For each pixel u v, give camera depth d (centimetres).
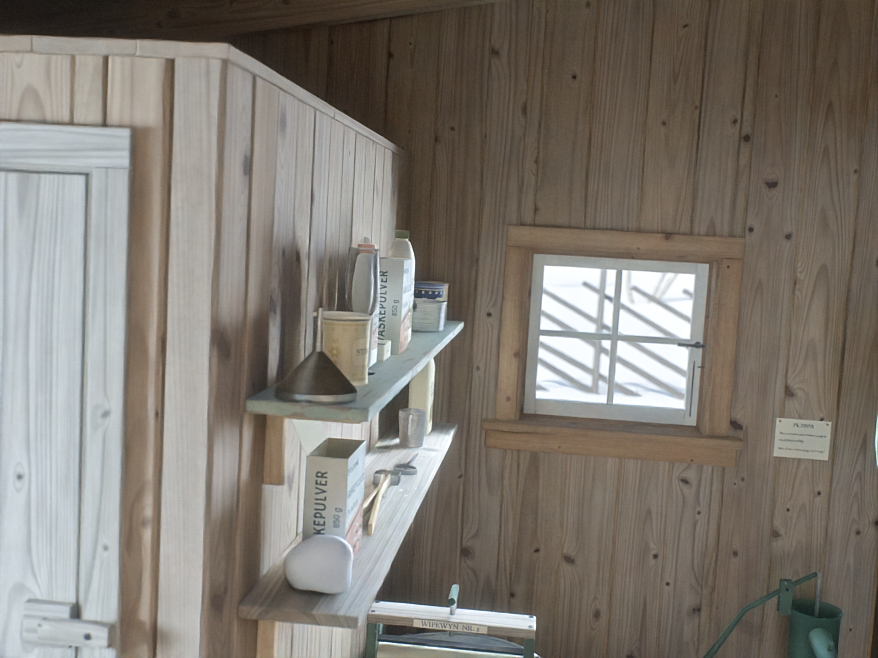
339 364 158.2
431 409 276.5
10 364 133.0
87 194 130.2
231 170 130.9
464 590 301.9
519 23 285.4
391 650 220.7
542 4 284.4
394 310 201.6
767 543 290.4
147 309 130.3
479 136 289.7
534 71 286.2
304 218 171.1
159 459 133.4
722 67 280.2
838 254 281.3
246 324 141.5
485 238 291.9
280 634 173.8
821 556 289.2
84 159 127.9
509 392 293.5
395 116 291.9
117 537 131.9
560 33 284.6
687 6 280.0
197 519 131.9
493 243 291.8
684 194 284.6
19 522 134.8
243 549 147.1
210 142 127.3
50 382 132.6
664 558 295.1
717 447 285.0
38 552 134.9
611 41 283.1
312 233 176.6
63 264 130.9
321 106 176.7
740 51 279.3
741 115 280.9
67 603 134.3
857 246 280.3
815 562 289.5
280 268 157.5
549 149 287.8
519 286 290.4
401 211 279.0
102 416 130.7
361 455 168.6
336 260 198.2
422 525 301.8
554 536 297.5
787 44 277.7
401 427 258.4
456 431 290.8
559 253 296.5
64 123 129.5
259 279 146.0
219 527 135.9
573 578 297.9
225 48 126.0
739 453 289.1
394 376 172.6
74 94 128.8
